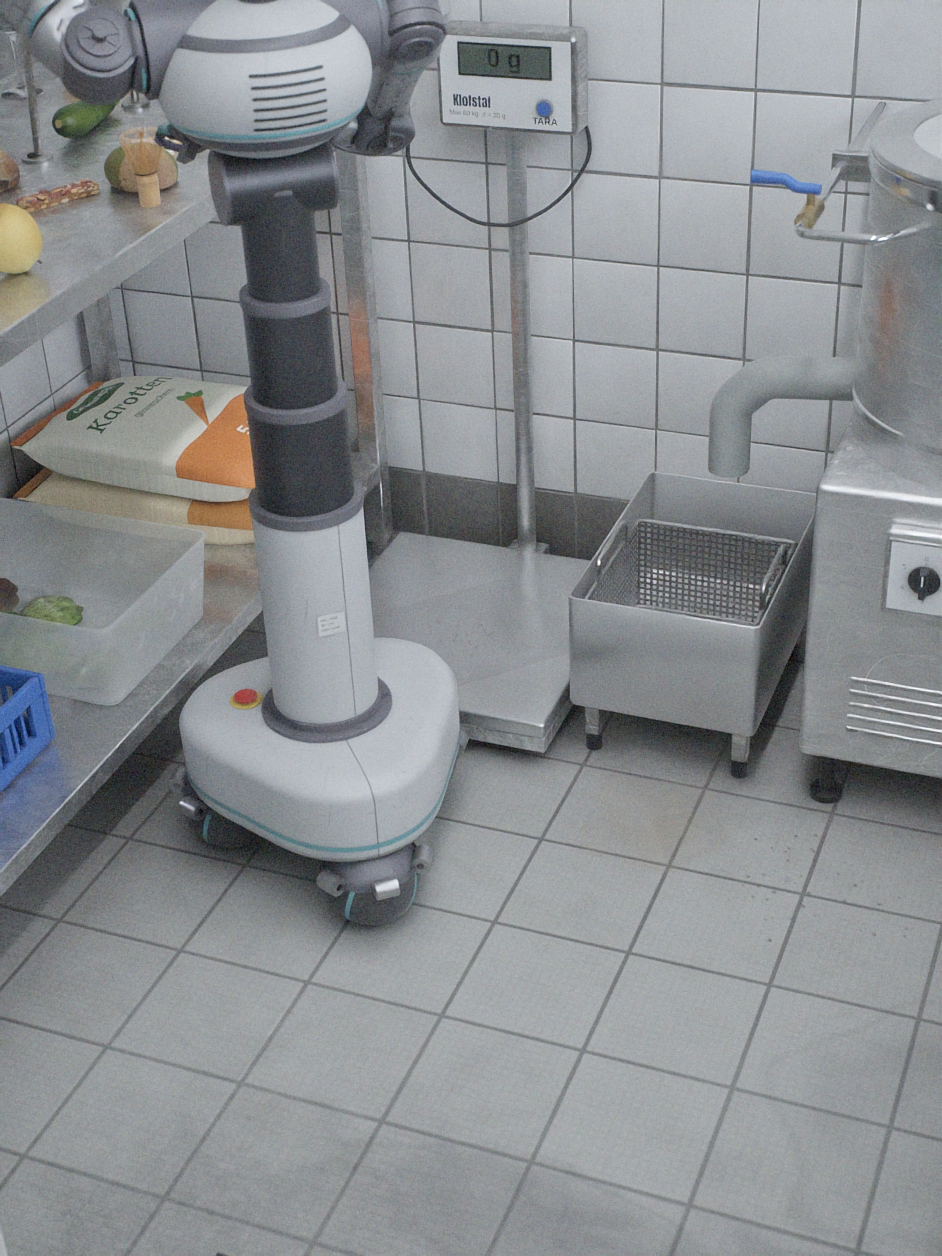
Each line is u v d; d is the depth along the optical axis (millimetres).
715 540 2999
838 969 2503
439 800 2587
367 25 2122
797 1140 2251
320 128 2085
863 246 2930
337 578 2443
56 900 2695
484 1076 2363
